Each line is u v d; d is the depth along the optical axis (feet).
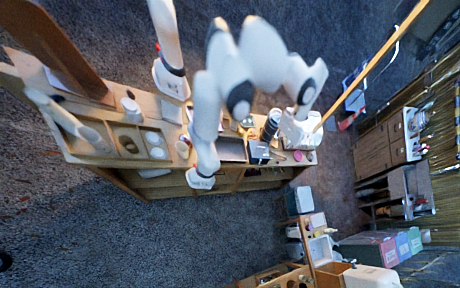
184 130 3.220
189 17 6.127
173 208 5.437
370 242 7.135
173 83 2.998
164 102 3.044
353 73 9.790
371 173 9.440
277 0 7.997
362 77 3.766
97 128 2.634
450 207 8.186
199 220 5.818
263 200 7.174
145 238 5.034
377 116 9.864
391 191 8.612
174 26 2.273
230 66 1.386
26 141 4.224
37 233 4.167
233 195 6.381
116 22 5.185
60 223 4.310
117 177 3.377
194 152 3.282
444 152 7.968
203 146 2.180
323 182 9.212
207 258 5.885
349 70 10.520
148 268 5.027
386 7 12.274
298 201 5.720
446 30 13.616
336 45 9.965
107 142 2.668
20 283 4.055
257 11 7.457
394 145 8.276
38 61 2.485
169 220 5.364
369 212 11.265
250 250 6.724
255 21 1.286
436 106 7.963
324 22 9.460
